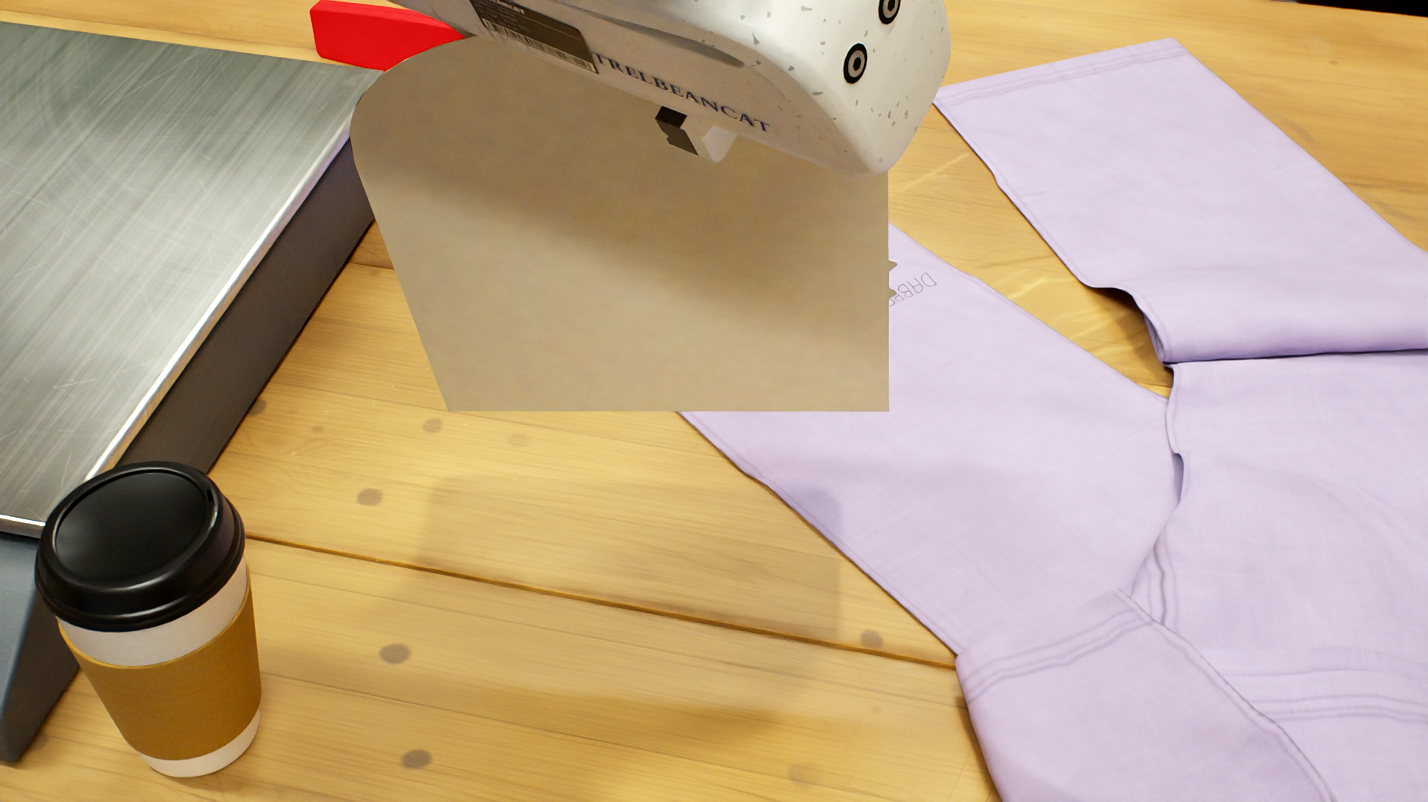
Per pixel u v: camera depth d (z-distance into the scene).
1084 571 0.686
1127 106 0.927
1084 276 0.822
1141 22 0.995
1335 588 0.657
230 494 0.728
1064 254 0.835
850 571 0.692
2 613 0.618
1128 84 0.942
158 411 0.683
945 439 0.742
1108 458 0.732
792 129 0.394
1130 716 0.611
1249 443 0.736
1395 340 0.766
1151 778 0.591
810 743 0.631
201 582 0.558
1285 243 0.838
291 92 0.824
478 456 0.743
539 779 0.622
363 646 0.667
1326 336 0.761
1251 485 0.684
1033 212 0.859
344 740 0.635
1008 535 0.701
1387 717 0.617
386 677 0.656
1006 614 0.671
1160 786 0.588
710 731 0.636
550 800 0.615
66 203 0.761
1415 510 0.707
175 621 0.556
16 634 0.615
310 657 0.664
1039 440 0.741
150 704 0.581
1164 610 0.651
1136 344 0.790
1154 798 0.584
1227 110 0.923
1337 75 0.952
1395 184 0.878
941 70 0.397
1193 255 0.831
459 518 0.716
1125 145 0.900
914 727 0.636
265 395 0.773
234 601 0.578
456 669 0.659
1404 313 0.767
